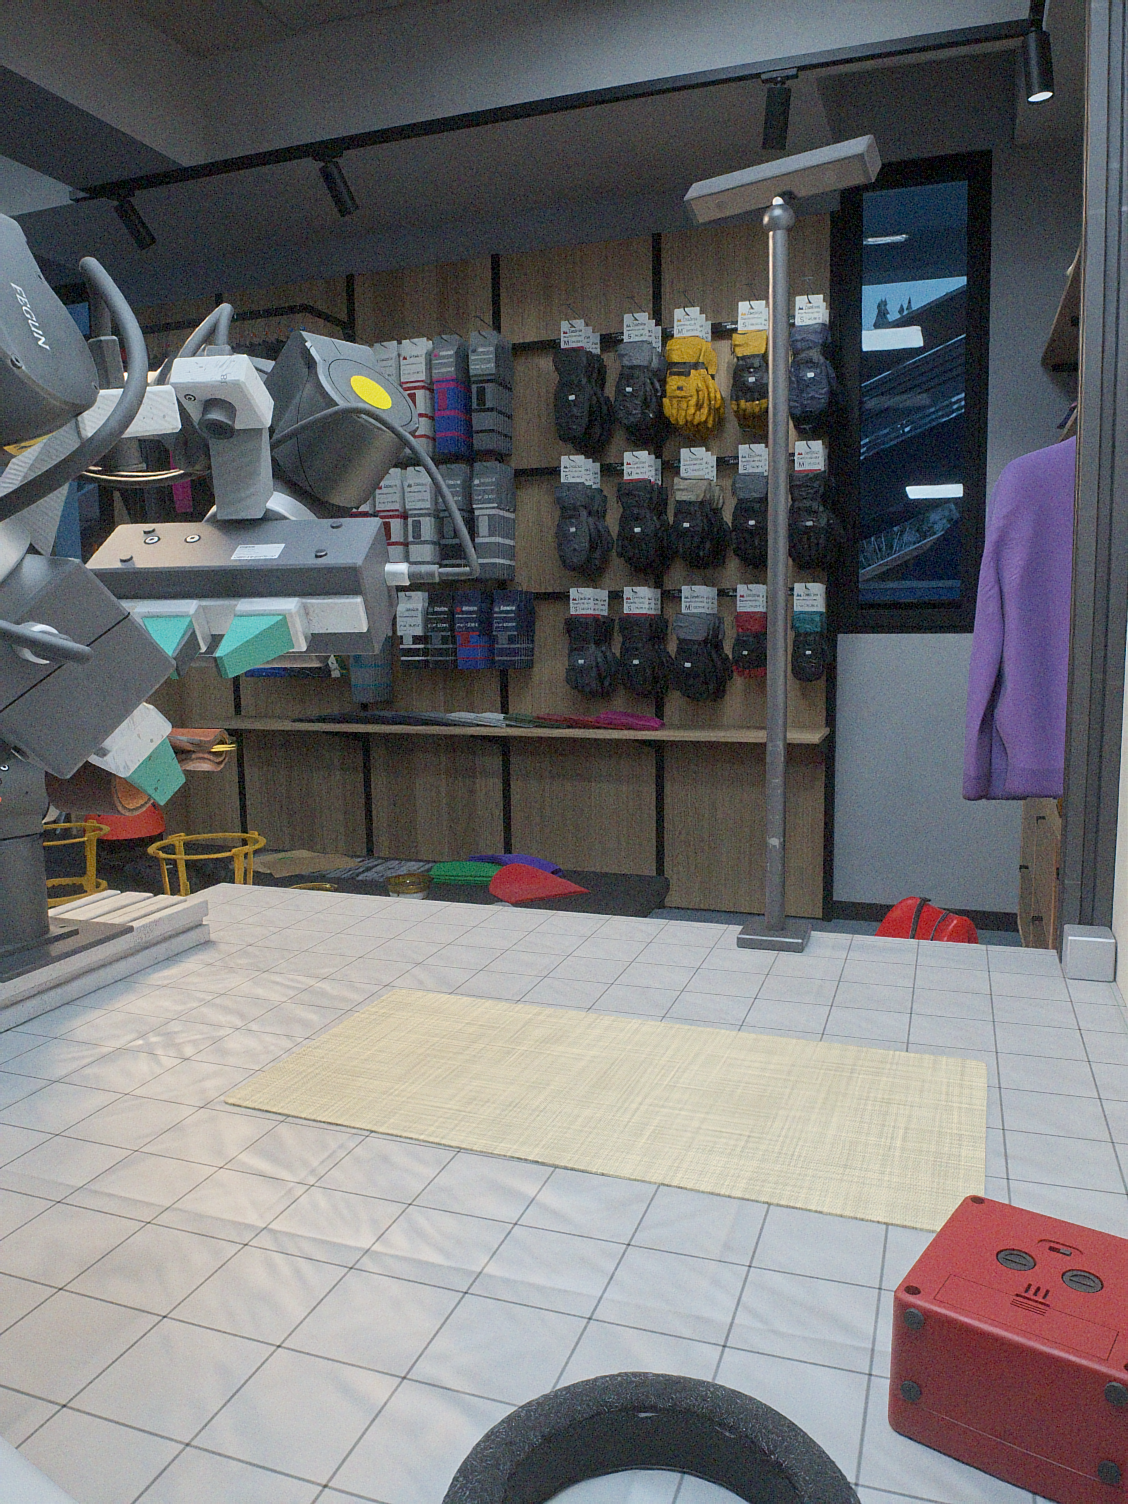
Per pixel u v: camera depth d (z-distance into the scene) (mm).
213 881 2757
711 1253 510
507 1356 440
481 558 3915
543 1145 615
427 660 4110
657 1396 375
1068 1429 353
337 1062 734
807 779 3857
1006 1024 786
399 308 4152
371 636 516
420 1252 514
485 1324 460
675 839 4047
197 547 515
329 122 3430
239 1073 721
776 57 2963
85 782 378
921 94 3497
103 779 377
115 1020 818
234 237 4199
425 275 4100
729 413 3789
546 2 3154
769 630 957
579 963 942
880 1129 627
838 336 3633
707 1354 439
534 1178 582
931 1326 380
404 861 2942
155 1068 730
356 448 536
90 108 3112
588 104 3071
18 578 333
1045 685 1935
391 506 4004
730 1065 720
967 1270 401
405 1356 440
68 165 3472
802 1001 841
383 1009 832
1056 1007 817
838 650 3811
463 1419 404
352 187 3730
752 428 3713
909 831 3806
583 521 3737
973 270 3510
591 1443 371
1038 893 2960
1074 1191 557
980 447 3584
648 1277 492
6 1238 526
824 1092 677
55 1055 752
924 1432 385
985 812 3713
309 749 4528
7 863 834
